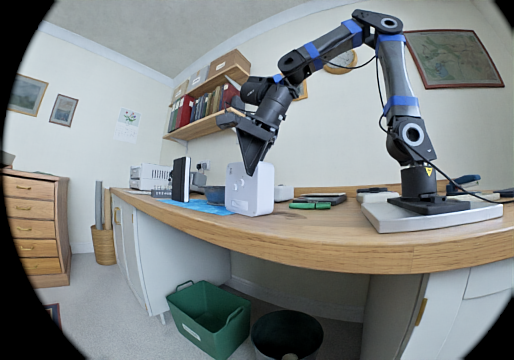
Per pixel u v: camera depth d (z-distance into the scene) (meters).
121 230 0.689
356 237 0.154
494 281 0.056
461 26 0.439
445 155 0.543
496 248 0.058
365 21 0.247
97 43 0.911
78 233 0.843
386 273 0.118
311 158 0.896
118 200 0.761
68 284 0.387
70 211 0.814
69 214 0.799
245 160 0.304
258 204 0.298
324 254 0.152
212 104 1.059
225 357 0.379
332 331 0.554
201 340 0.405
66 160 0.828
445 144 0.546
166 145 1.810
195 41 1.358
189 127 1.167
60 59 0.610
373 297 0.424
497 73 0.331
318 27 0.989
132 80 1.469
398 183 0.640
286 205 0.511
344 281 0.692
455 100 0.518
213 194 0.442
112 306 0.461
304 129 0.941
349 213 0.309
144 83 1.626
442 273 0.102
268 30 1.241
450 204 0.123
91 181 1.066
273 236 0.184
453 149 0.521
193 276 0.762
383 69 0.263
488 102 0.398
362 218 0.247
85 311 0.310
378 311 0.295
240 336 0.491
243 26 1.249
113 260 0.898
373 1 0.778
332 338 0.503
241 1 0.969
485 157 0.412
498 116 0.362
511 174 0.304
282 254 0.175
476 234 0.077
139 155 1.611
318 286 0.751
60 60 0.614
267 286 0.898
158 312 0.507
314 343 0.380
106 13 0.656
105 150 1.229
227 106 1.023
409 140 0.198
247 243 0.200
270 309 0.785
